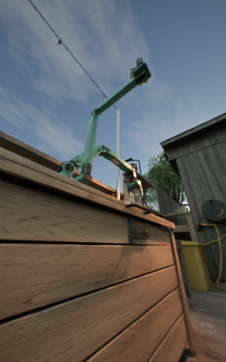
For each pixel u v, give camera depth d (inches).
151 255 22.04
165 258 26.33
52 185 10.23
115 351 11.56
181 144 117.86
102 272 12.97
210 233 80.95
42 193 10.56
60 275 9.82
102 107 25.07
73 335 9.33
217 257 74.81
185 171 106.26
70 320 9.46
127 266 16.26
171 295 23.57
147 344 15.00
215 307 40.96
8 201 8.63
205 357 22.42
